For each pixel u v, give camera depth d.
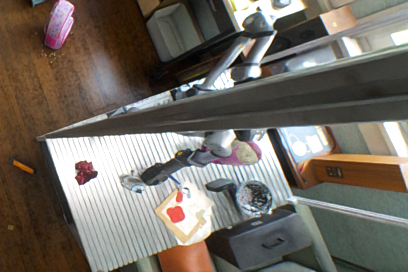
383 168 0.984
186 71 1.817
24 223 1.791
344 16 0.997
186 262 1.217
